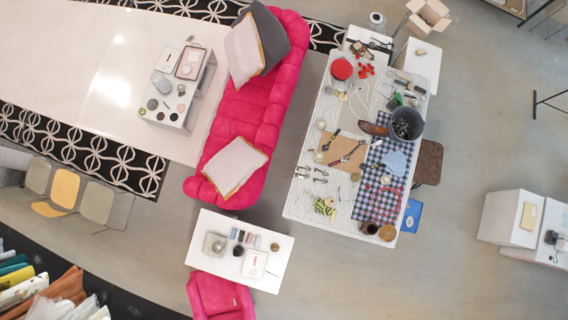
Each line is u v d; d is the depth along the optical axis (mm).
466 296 3462
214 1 4030
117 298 3447
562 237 2752
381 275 3517
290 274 3522
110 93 3836
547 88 3896
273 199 3648
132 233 3577
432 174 2970
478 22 4036
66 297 2804
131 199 3638
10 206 3601
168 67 3414
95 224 3587
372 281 3507
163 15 4000
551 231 2765
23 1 4109
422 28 3616
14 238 3529
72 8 4060
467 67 3916
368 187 2721
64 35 3986
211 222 2869
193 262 2813
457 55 3940
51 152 3716
